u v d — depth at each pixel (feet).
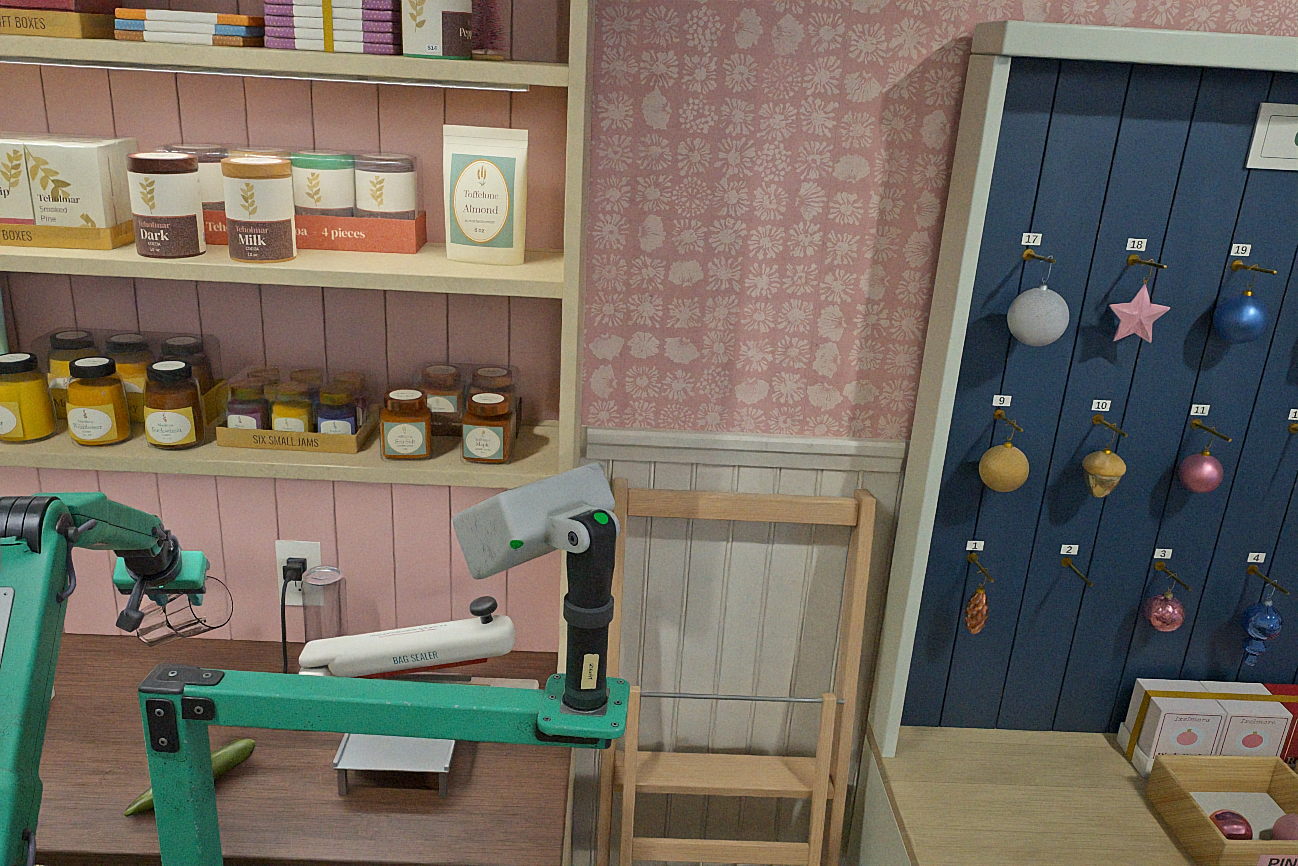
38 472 5.246
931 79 4.691
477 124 4.670
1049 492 5.253
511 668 5.484
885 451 5.256
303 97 4.621
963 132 4.600
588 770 5.992
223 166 4.123
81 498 3.523
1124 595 5.468
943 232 4.821
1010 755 5.547
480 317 4.983
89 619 5.538
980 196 4.447
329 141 4.689
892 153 4.804
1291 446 5.180
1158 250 4.825
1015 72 4.542
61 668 5.270
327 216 4.497
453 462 4.585
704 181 4.838
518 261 4.459
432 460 4.593
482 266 4.400
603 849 5.594
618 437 5.212
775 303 5.046
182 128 4.662
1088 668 5.624
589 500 2.314
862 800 5.815
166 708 2.337
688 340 5.107
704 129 4.756
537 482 2.247
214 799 2.542
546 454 4.732
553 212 4.812
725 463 5.306
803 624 5.678
